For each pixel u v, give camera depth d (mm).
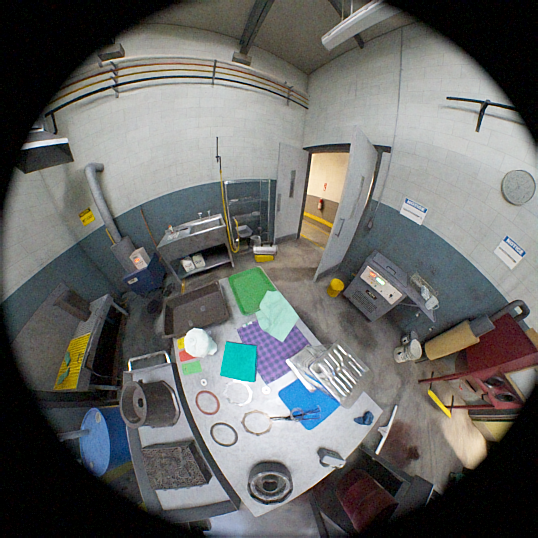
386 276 971
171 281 1639
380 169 844
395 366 666
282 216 2404
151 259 1217
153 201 950
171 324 408
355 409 165
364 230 1497
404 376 485
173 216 1342
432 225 536
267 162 1678
